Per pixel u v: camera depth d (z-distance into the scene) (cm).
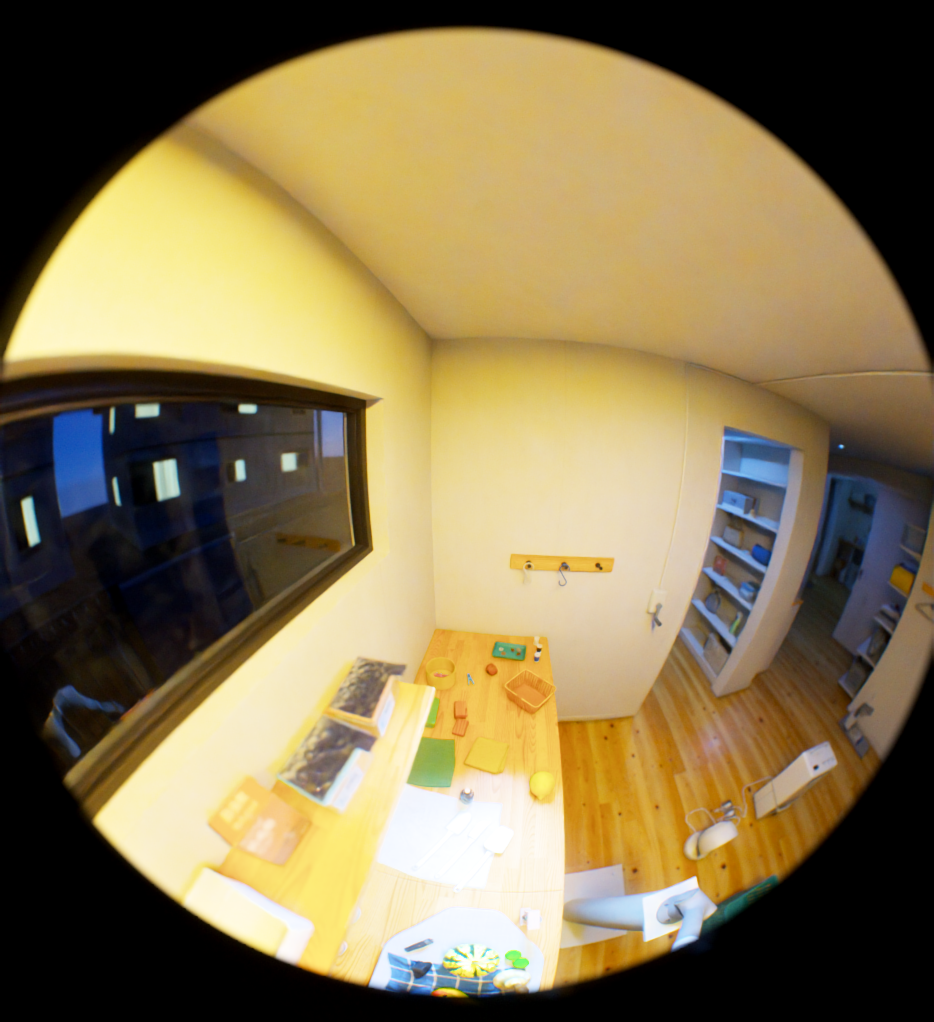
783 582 104.0
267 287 24.7
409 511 97.8
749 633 121.1
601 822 72.7
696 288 38.6
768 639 114.9
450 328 94.5
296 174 14.0
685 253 28.3
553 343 100.8
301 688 38.4
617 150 10.4
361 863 14.4
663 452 104.4
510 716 86.8
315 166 13.7
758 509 149.0
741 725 96.5
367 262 46.0
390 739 39.5
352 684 43.4
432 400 114.8
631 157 10.8
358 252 41.3
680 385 94.9
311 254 30.0
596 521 117.3
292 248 25.4
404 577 94.7
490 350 105.7
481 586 133.6
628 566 120.0
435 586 137.5
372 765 33.3
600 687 141.4
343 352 48.4
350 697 40.2
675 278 38.5
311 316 36.2
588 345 98.5
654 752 109.3
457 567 132.9
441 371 111.0
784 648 144.0
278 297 27.5
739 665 123.8
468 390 111.6
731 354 65.7
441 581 136.2
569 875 43.7
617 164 13.3
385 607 78.5
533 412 110.0
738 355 63.7
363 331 54.2
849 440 70.8
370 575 69.1
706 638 197.0
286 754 29.6
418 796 53.5
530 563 121.7
